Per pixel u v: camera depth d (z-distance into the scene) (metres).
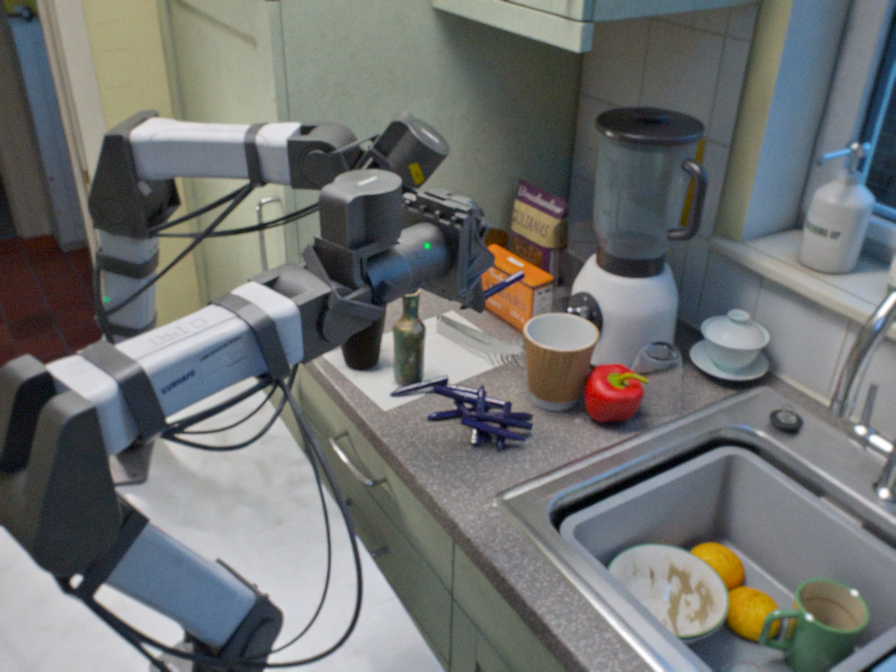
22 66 3.270
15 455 0.583
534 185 1.497
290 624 0.934
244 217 1.533
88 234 1.811
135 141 0.933
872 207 1.168
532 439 1.149
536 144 1.520
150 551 0.654
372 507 1.326
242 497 1.109
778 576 1.151
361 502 1.365
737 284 1.321
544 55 1.442
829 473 1.095
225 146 0.931
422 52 1.316
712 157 1.298
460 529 1.005
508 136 1.479
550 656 0.950
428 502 1.066
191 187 1.778
